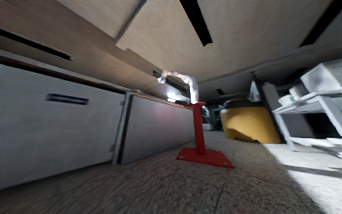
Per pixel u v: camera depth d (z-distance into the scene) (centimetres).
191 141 171.8
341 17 154.2
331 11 144.2
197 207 38.2
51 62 213.7
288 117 221.0
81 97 68.0
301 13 149.8
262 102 204.9
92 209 36.4
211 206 38.8
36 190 45.8
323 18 153.8
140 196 43.3
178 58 259.5
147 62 268.5
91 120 69.4
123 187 49.0
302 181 57.3
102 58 196.9
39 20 124.4
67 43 160.5
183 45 215.8
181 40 202.9
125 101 92.8
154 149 102.2
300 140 104.7
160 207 37.9
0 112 43.8
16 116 46.7
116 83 323.4
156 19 162.6
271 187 51.3
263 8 144.3
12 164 43.2
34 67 53.8
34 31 140.0
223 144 156.8
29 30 138.6
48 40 155.2
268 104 242.9
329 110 55.8
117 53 198.8
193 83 125.4
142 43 212.5
